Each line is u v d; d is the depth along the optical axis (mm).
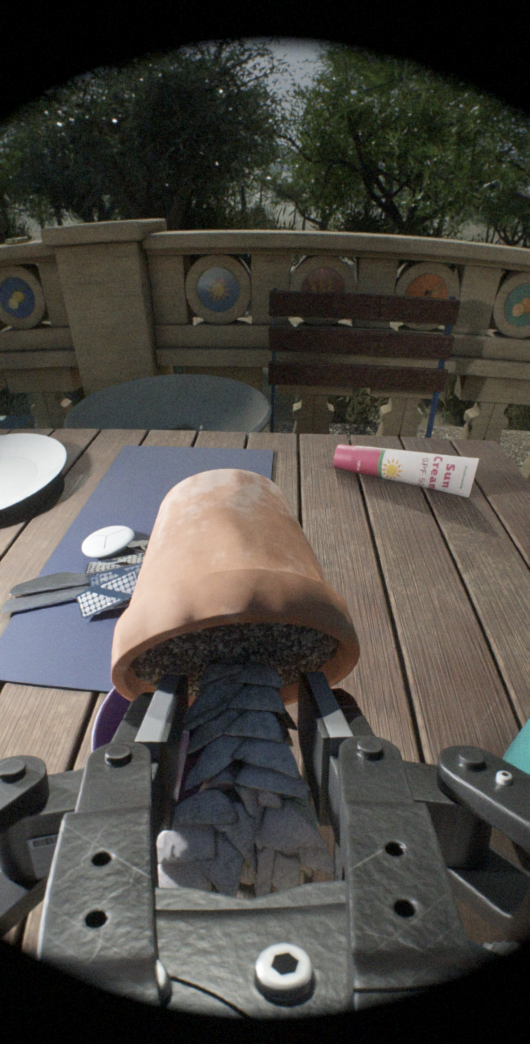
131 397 999
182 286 1007
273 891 200
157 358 1087
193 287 1008
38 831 66
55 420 1255
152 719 93
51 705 281
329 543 420
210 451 564
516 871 68
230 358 1080
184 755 111
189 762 251
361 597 364
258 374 1143
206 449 568
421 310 916
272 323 1054
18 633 325
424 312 918
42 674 297
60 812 67
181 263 975
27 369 1153
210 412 992
